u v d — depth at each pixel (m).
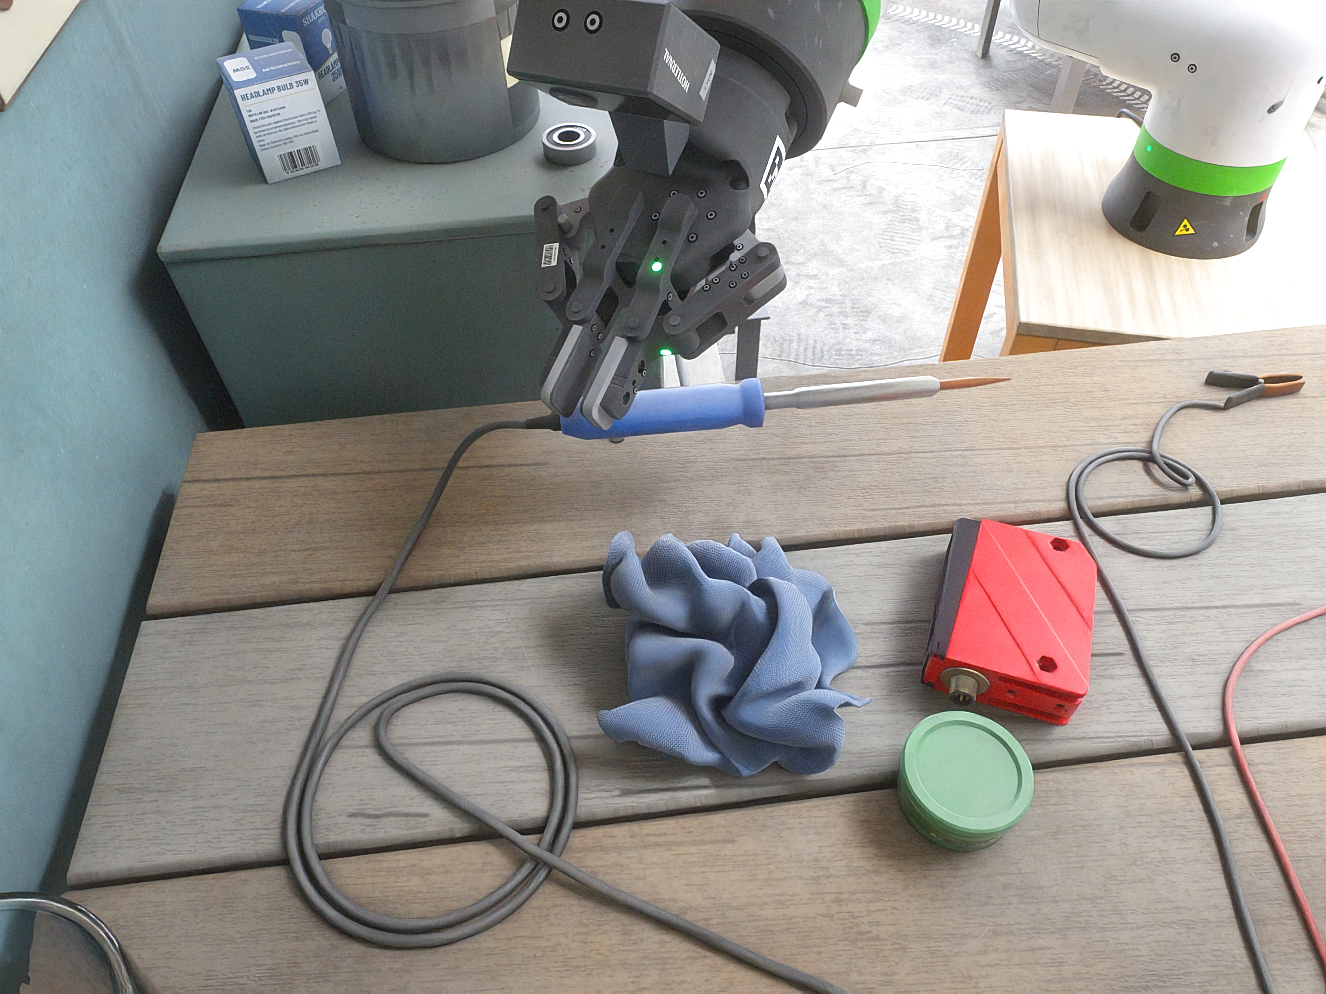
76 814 0.471
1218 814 0.410
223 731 0.449
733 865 0.403
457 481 0.552
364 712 0.450
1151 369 0.605
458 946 0.384
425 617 0.490
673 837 0.412
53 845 0.450
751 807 0.422
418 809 0.422
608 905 0.393
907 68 2.663
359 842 0.414
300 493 0.548
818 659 0.441
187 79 0.708
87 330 0.529
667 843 0.410
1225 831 0.409
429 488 0.549
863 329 1.912
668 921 0.385
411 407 0.675
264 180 0.602
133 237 0.595
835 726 0.406
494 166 0.608
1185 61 0.847
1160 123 0.901
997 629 0.444
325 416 0.671
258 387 0.644
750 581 0.461
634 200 0.426
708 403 0.488
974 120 2.462
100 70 0.575
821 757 0.423
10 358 0.456
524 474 0.555
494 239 0.580
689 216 0.418
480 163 0.611
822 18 0.420
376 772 0.434
